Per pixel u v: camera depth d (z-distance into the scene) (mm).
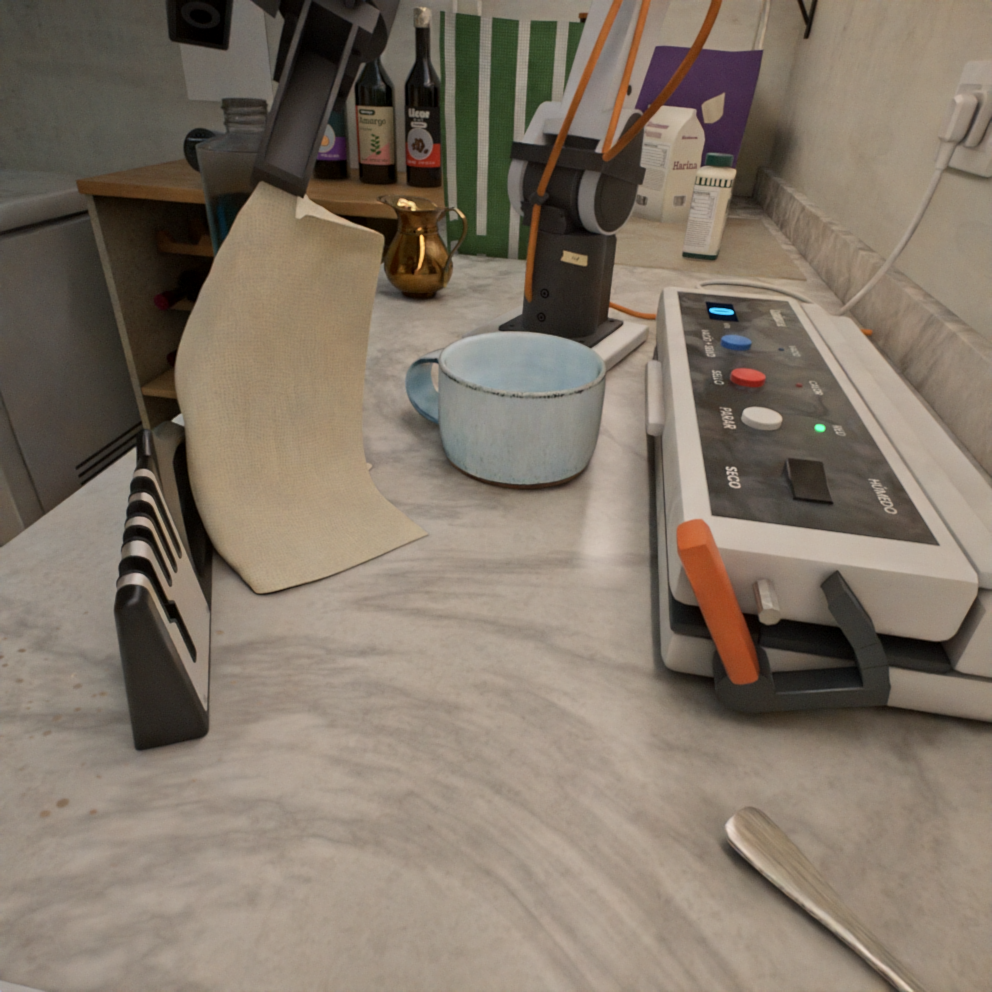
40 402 1480
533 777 255
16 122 1696
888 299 674
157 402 1620
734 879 226
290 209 336
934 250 636
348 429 412
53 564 347
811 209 1002
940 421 538
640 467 456
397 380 562
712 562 236
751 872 228
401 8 1426
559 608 335
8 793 241
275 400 374
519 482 421
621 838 236
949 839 241
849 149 925
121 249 1437
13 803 238
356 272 367
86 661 294
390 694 285
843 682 264
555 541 382
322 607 328
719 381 392
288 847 229
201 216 1694
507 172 864
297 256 349
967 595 249
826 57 1104
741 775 259
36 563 347
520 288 806
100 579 339
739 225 1180
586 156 522
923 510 284
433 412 483
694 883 224
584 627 324
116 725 267
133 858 224
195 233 1651
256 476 368
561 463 417
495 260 915
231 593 334
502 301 759
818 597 261
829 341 467
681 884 224
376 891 218
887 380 438
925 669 269
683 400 369
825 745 273
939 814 249
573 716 280
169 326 1627
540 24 775
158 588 247
